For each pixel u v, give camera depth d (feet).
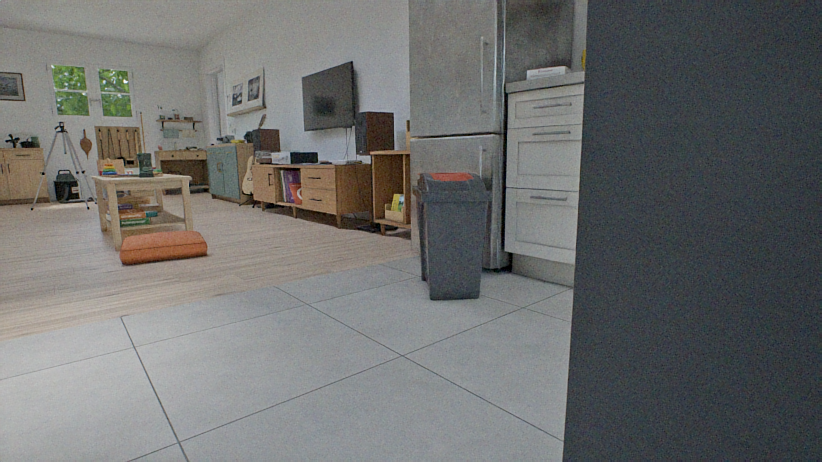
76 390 3.492
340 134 13.688
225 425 3.036
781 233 0.567
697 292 0.655
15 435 2.895
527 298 5.716
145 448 2.783
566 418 0.864
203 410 3.220
